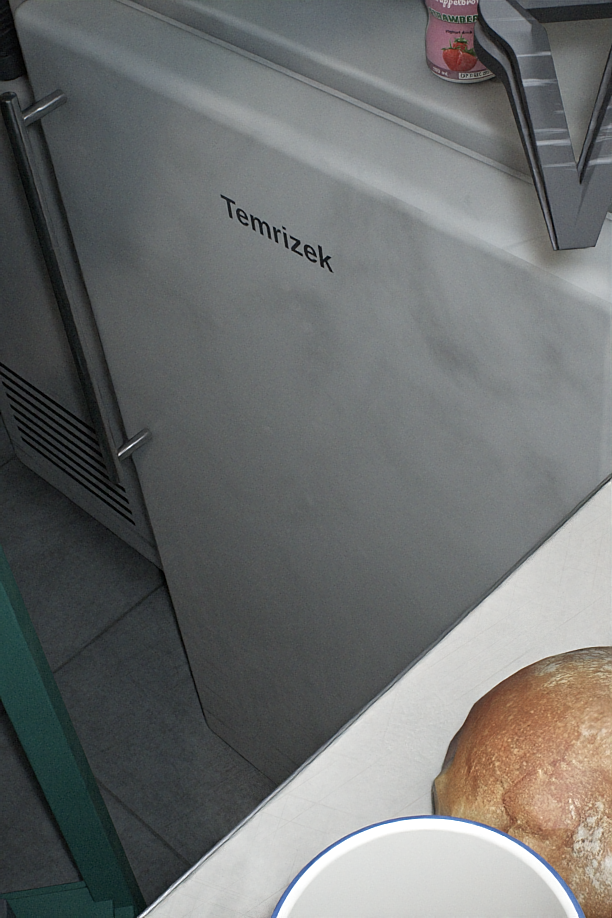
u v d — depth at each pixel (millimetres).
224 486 1079
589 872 401
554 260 670
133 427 1142
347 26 824
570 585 528
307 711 1227
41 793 1485
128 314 1027
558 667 442
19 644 972
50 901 1234
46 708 1026
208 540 1165
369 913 386
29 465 1770
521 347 716
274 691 1257
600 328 664
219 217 856
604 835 402
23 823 1463
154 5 894
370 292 786
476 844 362
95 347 1408
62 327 1440
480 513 836
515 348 720
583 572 532
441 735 491
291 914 353
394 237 740
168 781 1479
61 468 1688
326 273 807
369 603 1014
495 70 443
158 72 823
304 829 472
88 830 1146
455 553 884
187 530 1185
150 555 1639
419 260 736
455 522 863
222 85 803
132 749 1511
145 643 1605
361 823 471
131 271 984
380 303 785
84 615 1641
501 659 510
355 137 753
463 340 749
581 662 441
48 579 1684
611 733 411
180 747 1506
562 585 529
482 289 712
